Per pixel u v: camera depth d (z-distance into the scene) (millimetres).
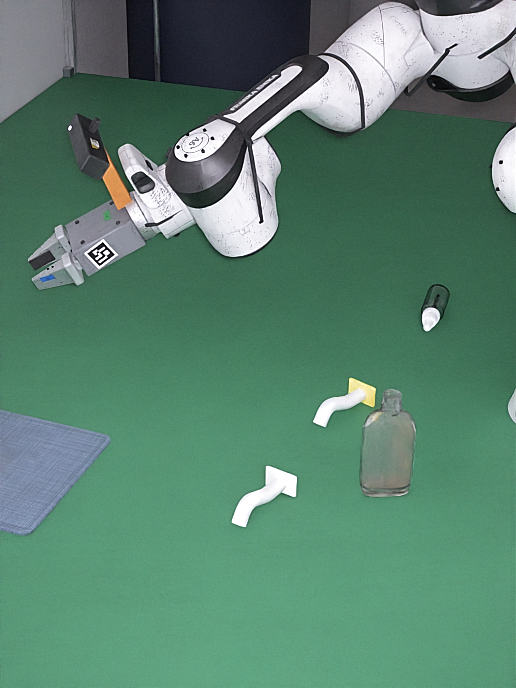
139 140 2455
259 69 2825
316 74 1625
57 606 1332
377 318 1870
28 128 2499
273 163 1680
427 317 1829
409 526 1455
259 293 1930
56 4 2681
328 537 1436
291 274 1985
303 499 1495
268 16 2777
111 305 1890
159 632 1301
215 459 1561
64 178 2292
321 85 1630
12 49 2523
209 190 1554
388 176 2324
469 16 1636
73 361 1752
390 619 1323
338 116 1667
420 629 1311
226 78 2813
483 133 2516
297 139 2473
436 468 1552
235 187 1571
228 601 1342
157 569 1384
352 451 1580
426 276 1987
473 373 1742
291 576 1378
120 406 1658
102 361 1753
